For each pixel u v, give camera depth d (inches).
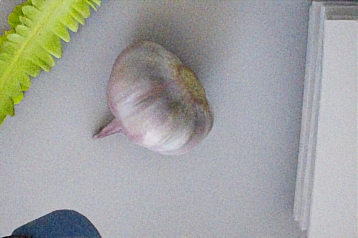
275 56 15.23
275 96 15.53
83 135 15.16
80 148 15.24
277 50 15.19
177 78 13.42
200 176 15.88
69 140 15.14
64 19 13.69
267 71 15.31
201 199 16.07
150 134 13.20
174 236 16.28
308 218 15.39
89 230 7.56
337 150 14.52
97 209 15.77
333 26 13.63
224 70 15.16
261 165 16.02
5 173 15.16
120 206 15.83
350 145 14.53
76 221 7.53
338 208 14.98
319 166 14.58
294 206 16.20
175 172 15.76
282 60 15.28
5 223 15.55
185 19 14.67
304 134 15.34
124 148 15.39
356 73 14.03
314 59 14.80
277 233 16.67
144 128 13.16
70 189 15.51
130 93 13.10
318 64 14.28
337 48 13.79
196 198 16.04
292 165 16.14
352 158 14.64
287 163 16.11
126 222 15.98
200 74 15.11
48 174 15.32
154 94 13.07
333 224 15.09
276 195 16.33
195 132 13.52
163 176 15.75
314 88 14.55
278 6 14.88
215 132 15.59
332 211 14.98
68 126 15.04
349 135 14.45
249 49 15.09
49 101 14.80
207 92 15.26
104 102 14.99
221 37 14.91
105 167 15.47
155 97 13.04
